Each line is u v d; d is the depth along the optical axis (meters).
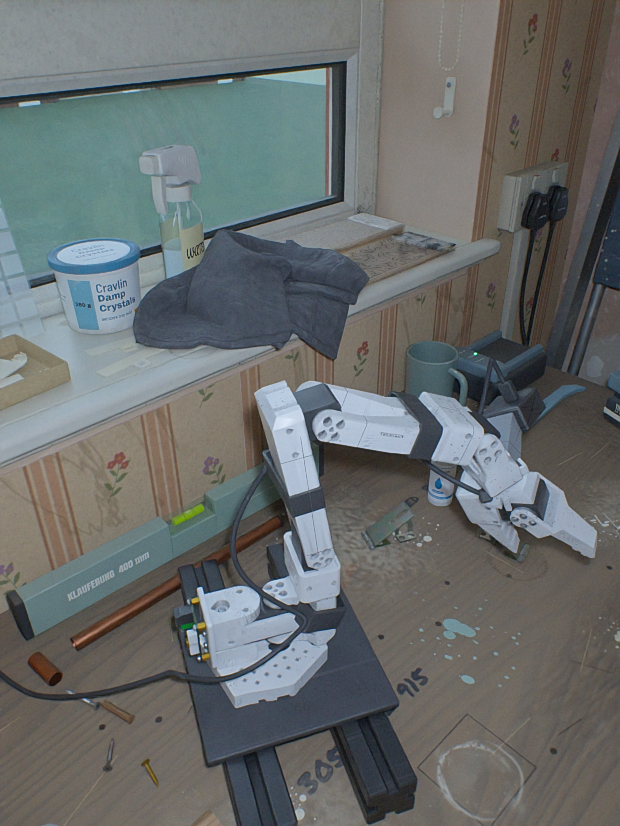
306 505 0.483
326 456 0.929
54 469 0.689
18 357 0.727
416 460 0.918
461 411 0.518
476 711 0.600
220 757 0.517
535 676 0.630
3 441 0.609
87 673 0.638
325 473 0.896
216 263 0.807
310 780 0.550
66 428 0.644
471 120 0.989
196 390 0.785
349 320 0.933
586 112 1.163
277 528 0.799
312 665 0.570
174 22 0.810
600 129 1.187
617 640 0.662
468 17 0.935
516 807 0.530
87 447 0.707
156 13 0.791
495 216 1.087
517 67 0.977
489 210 1.068
